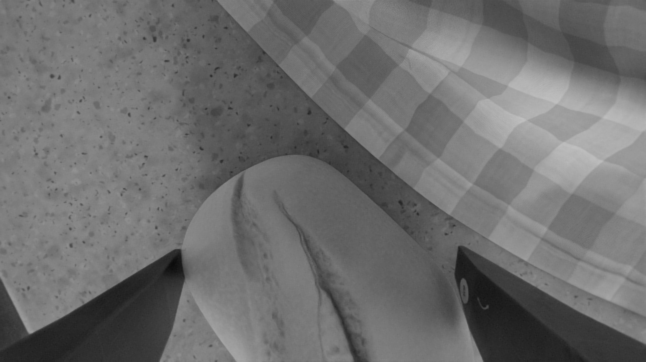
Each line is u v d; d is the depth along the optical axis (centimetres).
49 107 14.6
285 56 13.8
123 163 14.7
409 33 11.3
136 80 14.3
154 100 14.4
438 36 11.2
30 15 14.3
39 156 14.8
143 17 14.1
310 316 10.1
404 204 14.3
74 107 14.5
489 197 14.0
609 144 12.7
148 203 14.8
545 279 14.3
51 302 15.4
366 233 11.1
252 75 14.1
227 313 10.8
